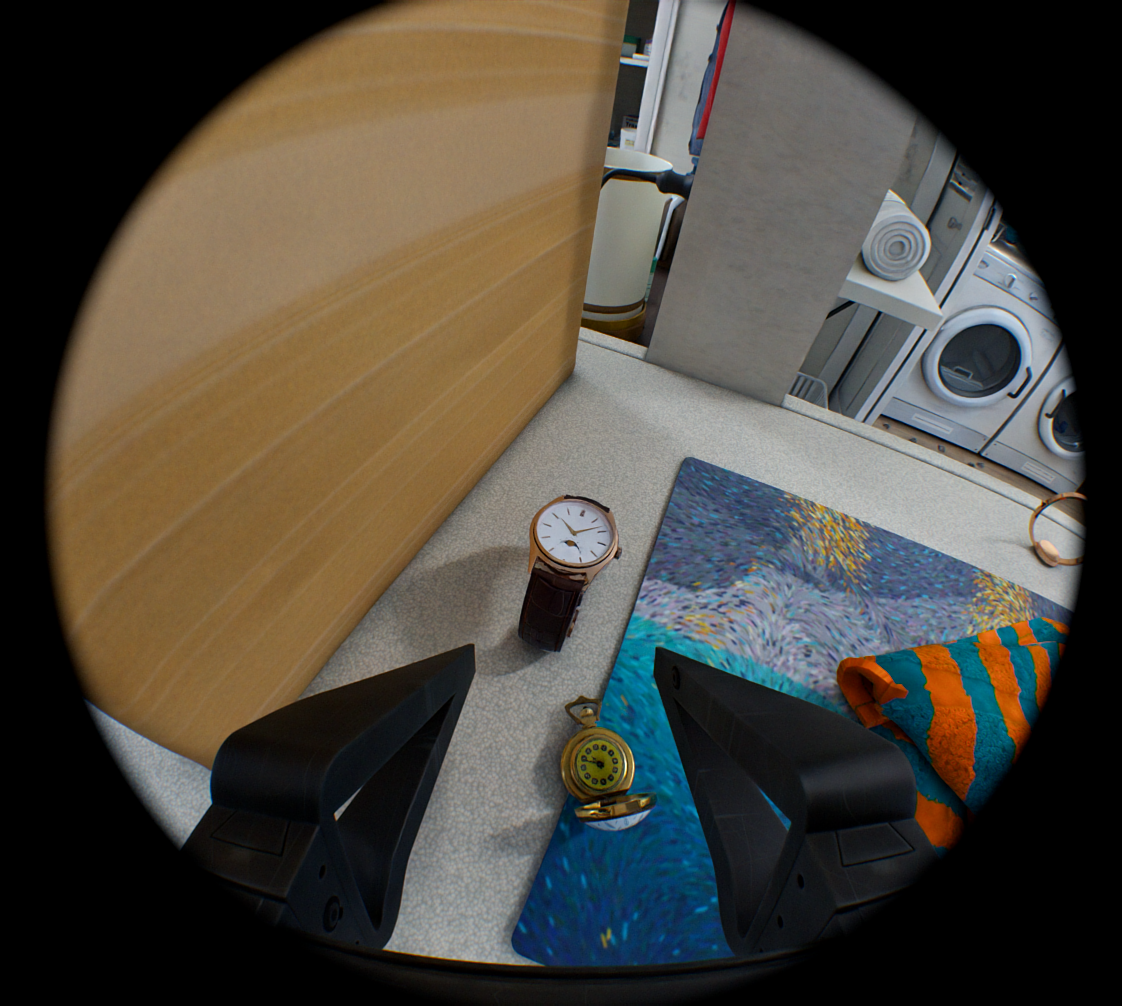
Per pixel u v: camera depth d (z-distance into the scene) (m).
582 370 0.340
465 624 0.201
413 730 0.093
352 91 0.090
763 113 0.224
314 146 0.090
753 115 0.226
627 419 0.308
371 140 0.102
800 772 0.062
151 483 0.087
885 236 0.378
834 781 0.061
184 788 0.142
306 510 0.138
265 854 0.053
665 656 0.126
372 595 0.194
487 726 0.174
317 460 0.134
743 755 0.079
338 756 0.065
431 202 0.132
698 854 0.149
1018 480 1.863
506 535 0.235
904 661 0.164
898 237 0.374
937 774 0.149
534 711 0.180
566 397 0.317
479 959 0.124
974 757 0.135
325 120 0.089
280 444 0.118
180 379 0.085
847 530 0.260
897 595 0.233
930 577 0.243
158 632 0.101
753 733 0.076
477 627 0.201
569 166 0.201
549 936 0.129
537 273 0.219
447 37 0.105
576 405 0.312
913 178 1.156
